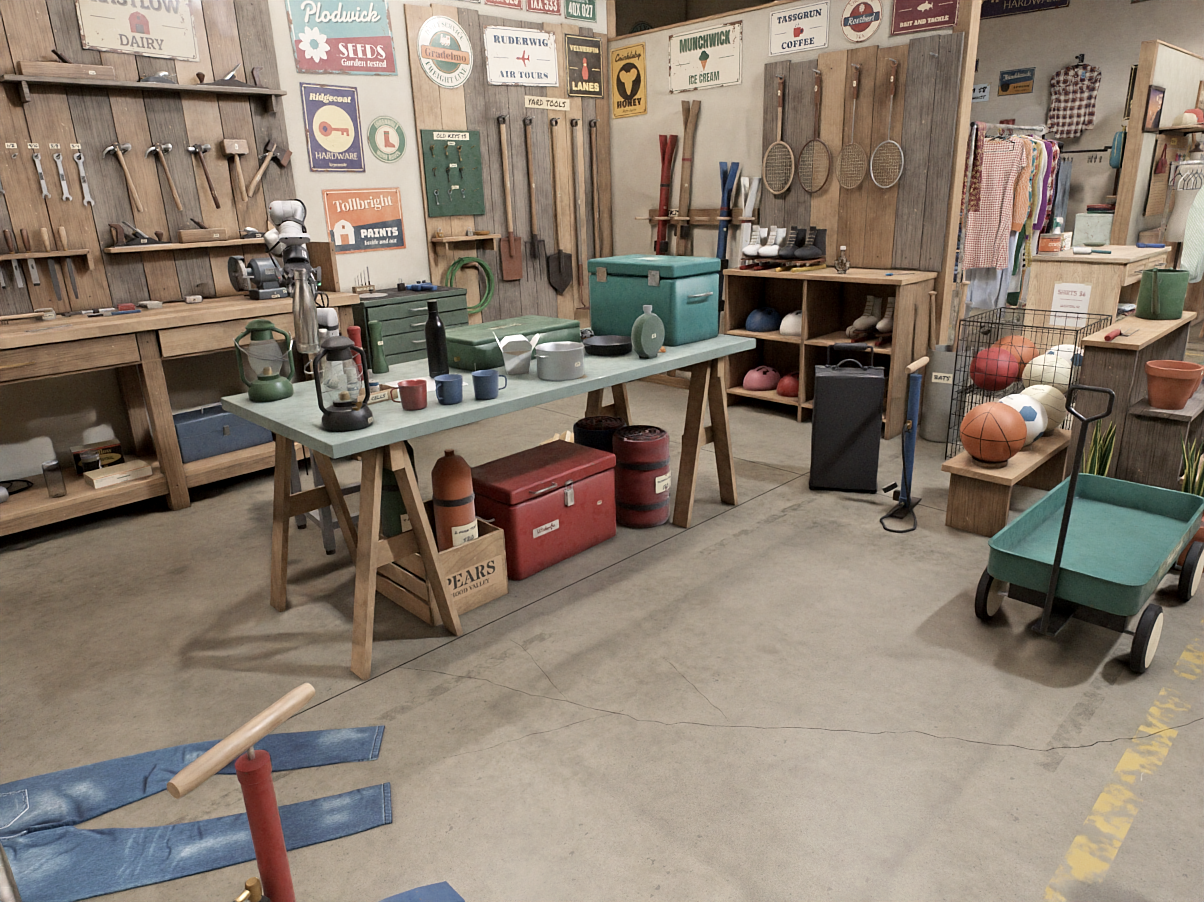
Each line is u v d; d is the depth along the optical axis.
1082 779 1.896
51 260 3.637
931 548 3.107
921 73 4.209
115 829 1.835
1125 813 1.791
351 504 3.761
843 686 2.277
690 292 3.217
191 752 2.086
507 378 2.776
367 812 1.861
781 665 2.386
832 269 4.723
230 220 4.176
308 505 2.878
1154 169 7.192
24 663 2.537
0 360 3.162
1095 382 3.122
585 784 1.936
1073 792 1.857
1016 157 5.882
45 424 3.800
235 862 1.737
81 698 2.345
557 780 1.952
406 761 2.036
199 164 4.021
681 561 3.072
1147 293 3.445
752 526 3.364
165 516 3.695
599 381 2.743
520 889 1.650
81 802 1.925
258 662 2.497
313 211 4.491
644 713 2.190
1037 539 2.649
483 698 2.280
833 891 1.620
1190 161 5.689
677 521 3.400
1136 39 8.622
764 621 2.630
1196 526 2.631
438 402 2.486
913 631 2.541
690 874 1.672
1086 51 8.968
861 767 1.960
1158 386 2.976
